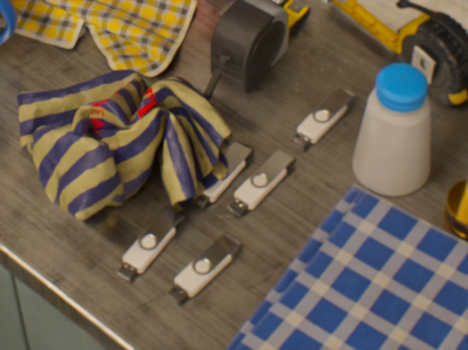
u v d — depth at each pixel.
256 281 1.071
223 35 1.172
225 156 1.104
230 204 1.112
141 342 1.042
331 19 1.253
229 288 1.069
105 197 1.061
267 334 1.031
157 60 1.221
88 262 1.093
